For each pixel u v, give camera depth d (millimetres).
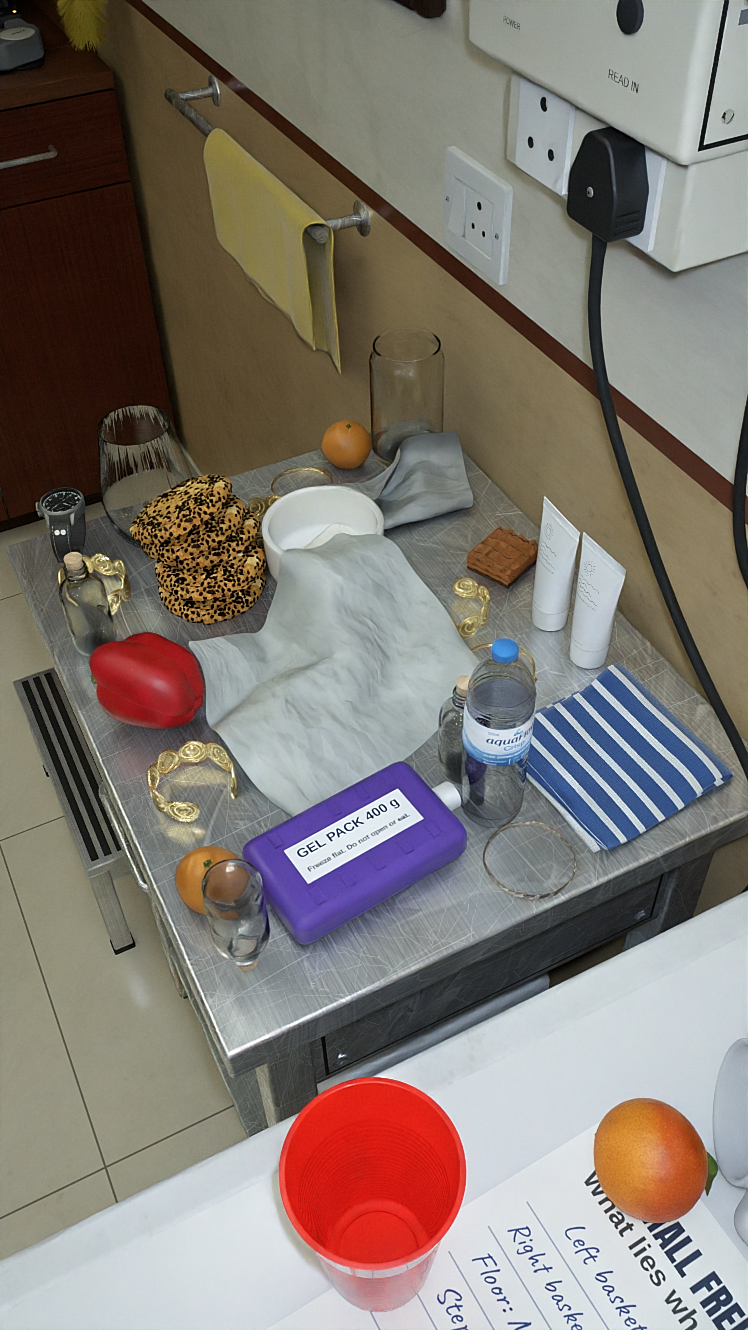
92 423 2352
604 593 921
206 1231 684
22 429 2289
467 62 978
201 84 1611
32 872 1875
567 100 697
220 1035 760
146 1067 1635
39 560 1110
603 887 842
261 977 789
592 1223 679
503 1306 649
